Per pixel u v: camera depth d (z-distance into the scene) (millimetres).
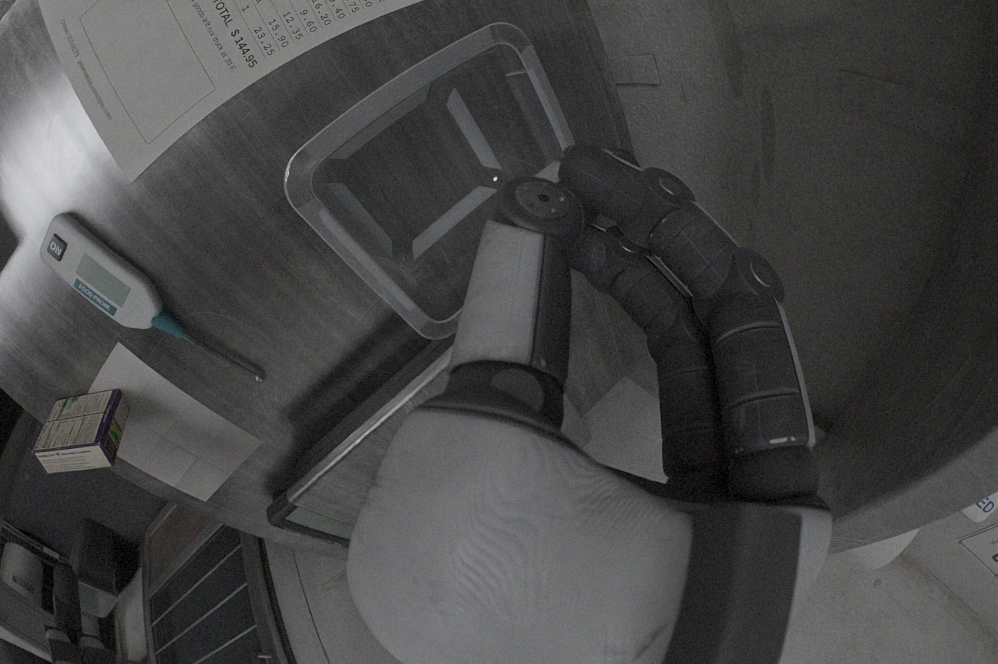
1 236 80
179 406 242
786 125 170
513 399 59
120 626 668
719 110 206
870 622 218
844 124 133
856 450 139
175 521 936
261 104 189
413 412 65
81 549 614
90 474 754
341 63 205
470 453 52
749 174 225
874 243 163
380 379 361
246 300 249
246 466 309
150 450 234
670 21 176
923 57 60
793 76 140
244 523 335
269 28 161
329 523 360
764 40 137
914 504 53
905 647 147
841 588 282
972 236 61
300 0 161
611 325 545
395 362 362
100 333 175
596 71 217
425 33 224
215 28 138
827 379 279
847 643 220
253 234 231
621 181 105
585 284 471
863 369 228
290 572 666
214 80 159
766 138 191
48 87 68
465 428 55
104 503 817
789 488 62
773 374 76
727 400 85
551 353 79
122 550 913
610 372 621
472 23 237
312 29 179
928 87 68
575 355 534
